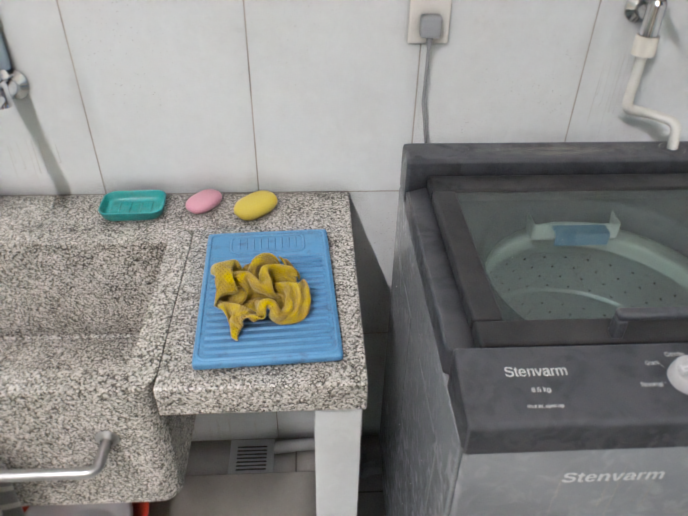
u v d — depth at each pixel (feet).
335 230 3.666
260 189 3.986
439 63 3.542
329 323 2.947
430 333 2.799
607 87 3.685
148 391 2.715
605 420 2.158
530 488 2.394
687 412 2.184
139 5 3.266
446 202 3.199
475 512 2.479
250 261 3.325
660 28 3.487
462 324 2.584
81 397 2.671
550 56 3.552
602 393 2.226
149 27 3.337
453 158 3.425
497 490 2.390
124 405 2.718
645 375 2.281
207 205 3.754
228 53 3.444
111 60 3.434
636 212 3.384
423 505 3.043
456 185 3.340
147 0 3.253
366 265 4.412
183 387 2.683
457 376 2.275
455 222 3.050
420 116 3.735
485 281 2.683
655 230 3.360
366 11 3.346
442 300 2.705
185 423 3.326
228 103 3.621
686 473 2.388
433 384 2.748
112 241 3.539
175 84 3.536
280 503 4.916
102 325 3.901
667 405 2.201
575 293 3.885
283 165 3.889
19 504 2.928
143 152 3.784
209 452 5.434
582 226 3.321
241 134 3.745
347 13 3.347
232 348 2.796
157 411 2.818
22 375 2.721
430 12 3.338
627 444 2.229
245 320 2.943
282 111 3.669
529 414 2.162
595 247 3.575
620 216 3.435
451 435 2.395
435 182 3.362
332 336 2.877
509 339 2.398
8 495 2.871
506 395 2.210
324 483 3.248
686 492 2.472
